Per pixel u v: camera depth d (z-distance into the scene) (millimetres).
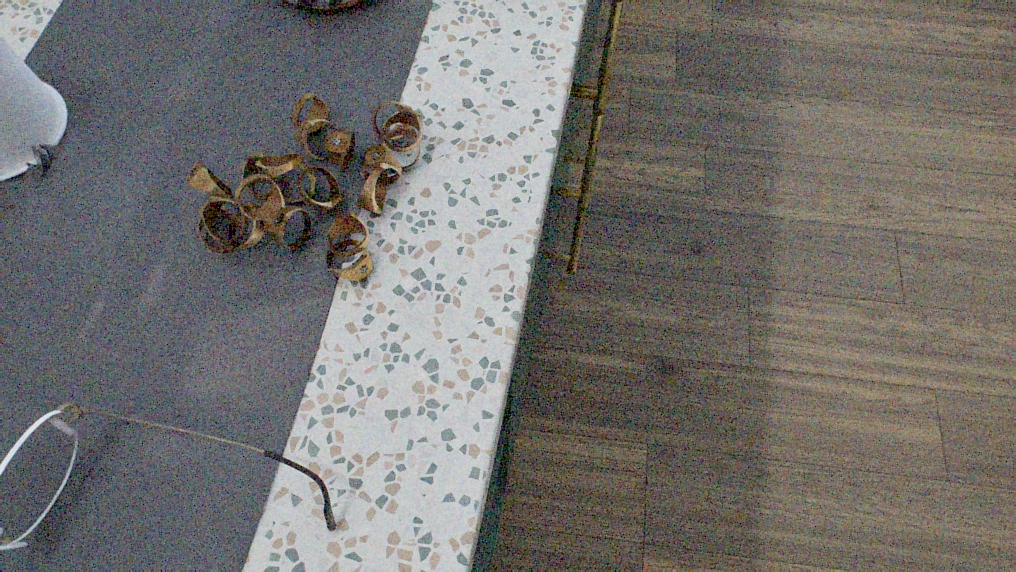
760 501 1264
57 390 363
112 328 380
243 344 379
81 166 428
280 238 389
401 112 425
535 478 1279
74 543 334
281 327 384
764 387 1359
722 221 1525
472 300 393
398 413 364
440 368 375
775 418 1332
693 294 1446
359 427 361
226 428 359
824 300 1442
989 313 1432
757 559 1220
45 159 424
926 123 1648
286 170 401
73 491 344
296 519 340
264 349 378
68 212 415
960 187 1569
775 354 1389
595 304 1435
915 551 1228
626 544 1230
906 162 1598
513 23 487
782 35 1769
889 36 1770
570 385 1358
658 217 1528
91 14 486
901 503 1264
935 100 1679
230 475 347
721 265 1477
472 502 345
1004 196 1559
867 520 1251
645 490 1271
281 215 386
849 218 1531
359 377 373
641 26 1779
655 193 1556
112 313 384
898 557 1223
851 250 1495
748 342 1400
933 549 1230
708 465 1292
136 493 342
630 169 1584
